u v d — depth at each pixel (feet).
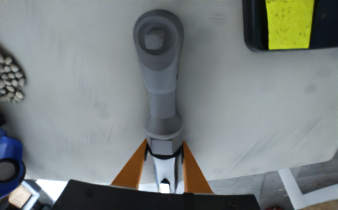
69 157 0.869
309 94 0.548
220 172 0.810
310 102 0.564
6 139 0.803
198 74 0.556
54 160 0.910
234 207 0.320
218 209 0.318
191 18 0.466
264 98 0.578
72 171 0.945
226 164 0.775
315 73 0.503
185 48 0.515
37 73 0.603
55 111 0.700
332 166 4.139
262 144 0.693
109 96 0.632
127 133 0.722
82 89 0.625
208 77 0.559
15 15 0.484
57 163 0.923
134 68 0.565
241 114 0.622
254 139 0.681
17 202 5.487
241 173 0.806
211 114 0.634
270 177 4.533
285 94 0.560
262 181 4.652
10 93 0.644
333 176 4.378
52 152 0.869
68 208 0.282
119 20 0.483
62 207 0.281
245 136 0.676
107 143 0.769
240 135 0.675
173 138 0.560
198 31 0.484
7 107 0.723
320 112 0.582
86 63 0.567
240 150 0.720
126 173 0.488
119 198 0.326
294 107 0.583
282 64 0.505
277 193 5.003
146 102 0.631
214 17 0.457
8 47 0.550
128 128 0.706
